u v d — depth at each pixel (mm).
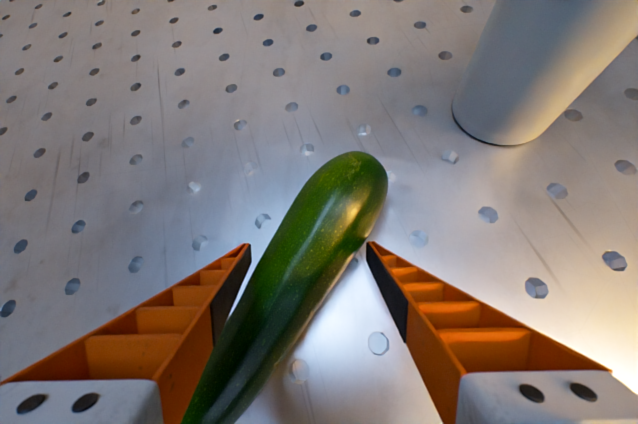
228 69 290
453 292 109
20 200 251
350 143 229
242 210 216
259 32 310
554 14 129
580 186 188
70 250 221
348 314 173
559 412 57
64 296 205
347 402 154
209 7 349
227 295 119
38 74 334
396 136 226
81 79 318
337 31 293
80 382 65
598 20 123
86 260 215
